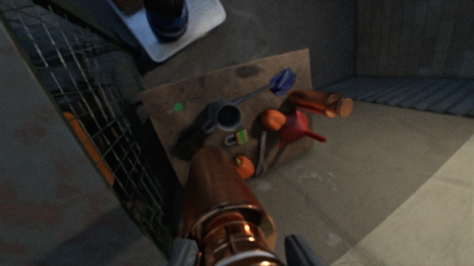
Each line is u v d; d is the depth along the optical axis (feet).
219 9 2.876
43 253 0.779
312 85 5.343
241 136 1.808
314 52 4.986
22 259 0.747
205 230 0.333
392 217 1.279
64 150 0.690
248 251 0.266
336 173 1.929
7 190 0.645
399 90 3.647
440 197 1.295
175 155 1.675
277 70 1.813
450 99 2.676
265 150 2.089
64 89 1.334
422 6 3.628
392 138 2.213
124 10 2.379
